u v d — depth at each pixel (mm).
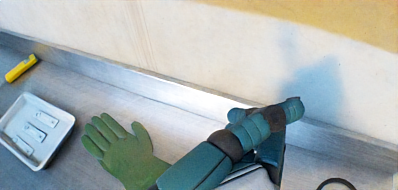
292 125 392
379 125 323
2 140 437
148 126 480
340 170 395
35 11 479
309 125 374
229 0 283
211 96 424
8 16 560
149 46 412
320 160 412
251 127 136
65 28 479
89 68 538
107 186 402
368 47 246
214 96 421
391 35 220
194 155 124
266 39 305
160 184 115
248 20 294
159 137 463
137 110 506
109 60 492
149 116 495
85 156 441
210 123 478
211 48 357
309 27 264
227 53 352
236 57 351
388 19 210
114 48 460
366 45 245
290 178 396
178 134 465
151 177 407
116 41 440
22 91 561
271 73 345
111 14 387
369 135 348
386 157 347
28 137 465
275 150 141
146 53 430
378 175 378
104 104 520
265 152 140
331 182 382
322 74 306
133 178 408
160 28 368
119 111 506
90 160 435
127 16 376
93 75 557
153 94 502
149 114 498
